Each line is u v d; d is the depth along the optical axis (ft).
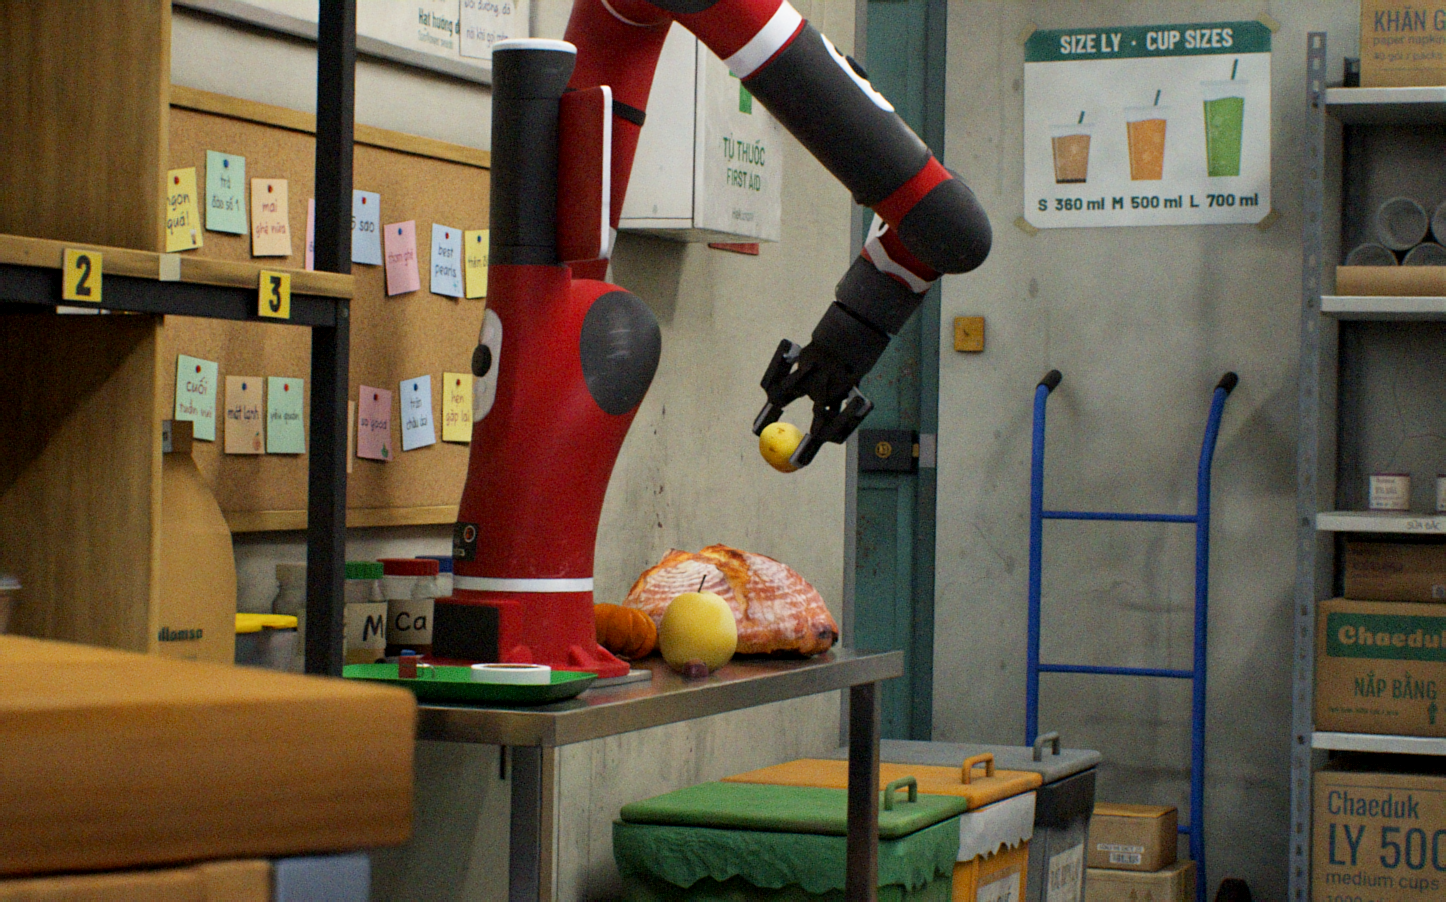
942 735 22.224
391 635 11.267
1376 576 20.252
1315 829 19.947
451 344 12.269
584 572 10.428
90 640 8.326
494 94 10.474
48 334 8.374
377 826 2.390
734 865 13.240
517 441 10.344
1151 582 21.725
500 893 12.887
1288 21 21.428
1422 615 19.813
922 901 13.512
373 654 10.976
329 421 9.113
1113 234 21.829
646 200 13.653
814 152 10.955
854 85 10.876
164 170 8.285
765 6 10.768
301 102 11.201
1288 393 21.414
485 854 12.747
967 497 22.172
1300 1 21.401
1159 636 21.704
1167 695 21.683
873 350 11.547
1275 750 21.430
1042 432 21.372
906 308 11.521
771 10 10.777
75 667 2.552
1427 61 19.841
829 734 16.662
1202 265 21.618
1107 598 21.829
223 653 9.016
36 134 8.390
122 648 8.293
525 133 10.400
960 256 11.081
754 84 10.847
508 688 9.557
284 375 11.043
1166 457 21.695
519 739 9.370
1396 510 20.608
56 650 2.739
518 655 10.257
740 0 10.734
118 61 8.307
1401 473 20.616
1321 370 21.339
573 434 10.320
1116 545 21.810
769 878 13.198
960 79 22.206
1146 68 21.747
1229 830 21.533
